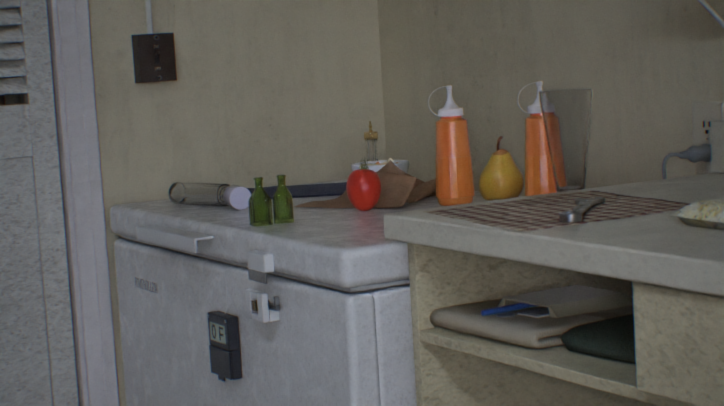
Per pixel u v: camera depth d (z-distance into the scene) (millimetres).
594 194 2191
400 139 3253
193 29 3083
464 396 2171
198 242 2594
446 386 2156
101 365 3021
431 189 2736
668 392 1649
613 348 1846
